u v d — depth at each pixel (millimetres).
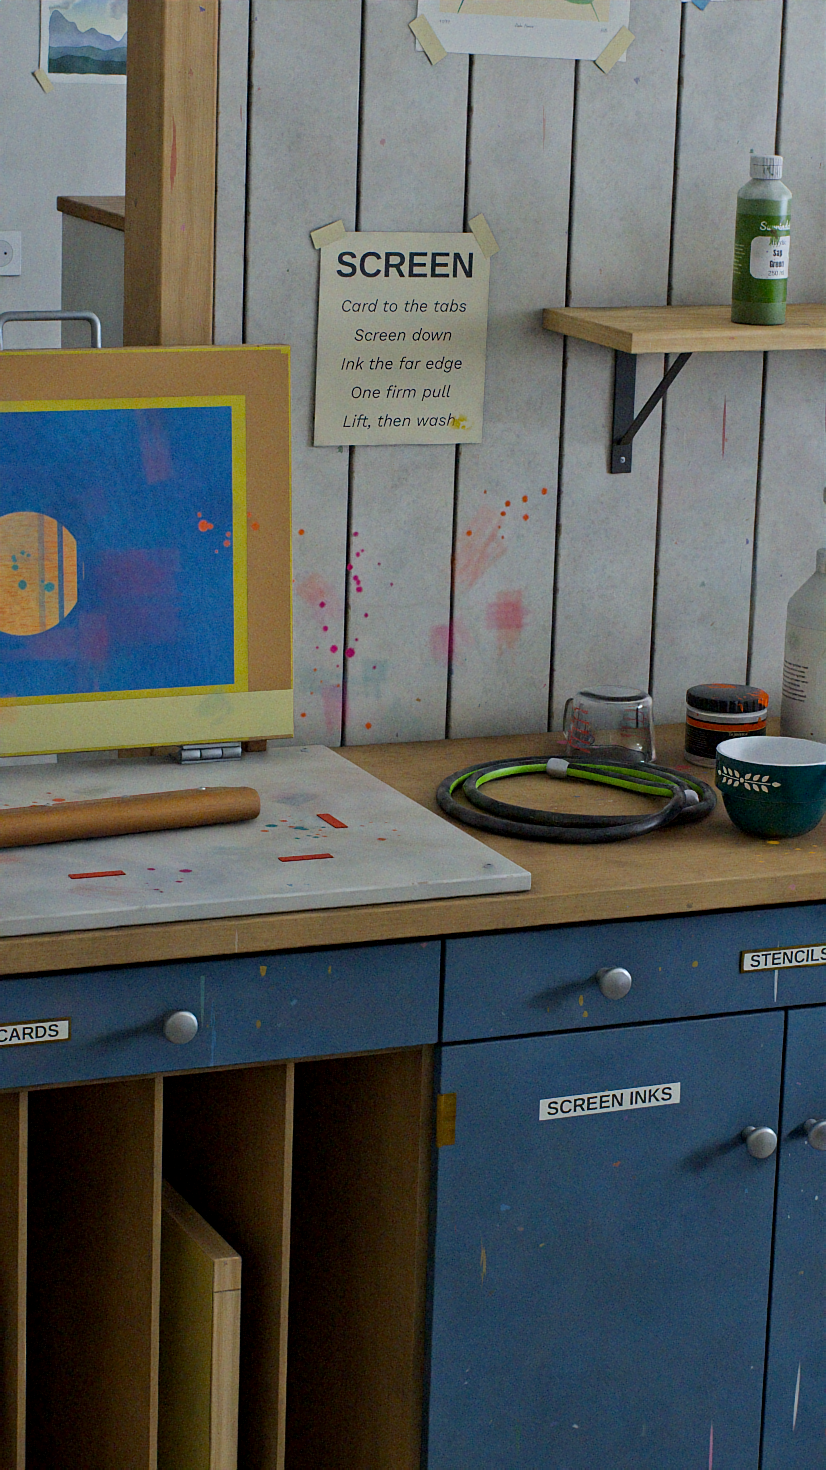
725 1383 3423
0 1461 3219
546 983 3242
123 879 3133
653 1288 3365
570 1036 3265
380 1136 3336
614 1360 3365
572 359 3739
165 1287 3351
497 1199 3274
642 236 3739
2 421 3424
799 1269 3427
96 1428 3366
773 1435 3459
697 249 3768
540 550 3774
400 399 3666
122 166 6670
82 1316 3386
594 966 3259
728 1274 3395
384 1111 3323
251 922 3086
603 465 3781
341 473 3662
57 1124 3423
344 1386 3464
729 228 3778
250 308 3582
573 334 3647
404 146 3609
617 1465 3394
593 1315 3344
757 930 3321
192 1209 3342
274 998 3135
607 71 3679
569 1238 3314
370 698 3734
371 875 3172
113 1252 3283
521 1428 3341
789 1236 3414
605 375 3758
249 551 3544
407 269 3638
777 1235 3408
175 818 3286
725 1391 3425
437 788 3562
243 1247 3324
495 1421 3327
